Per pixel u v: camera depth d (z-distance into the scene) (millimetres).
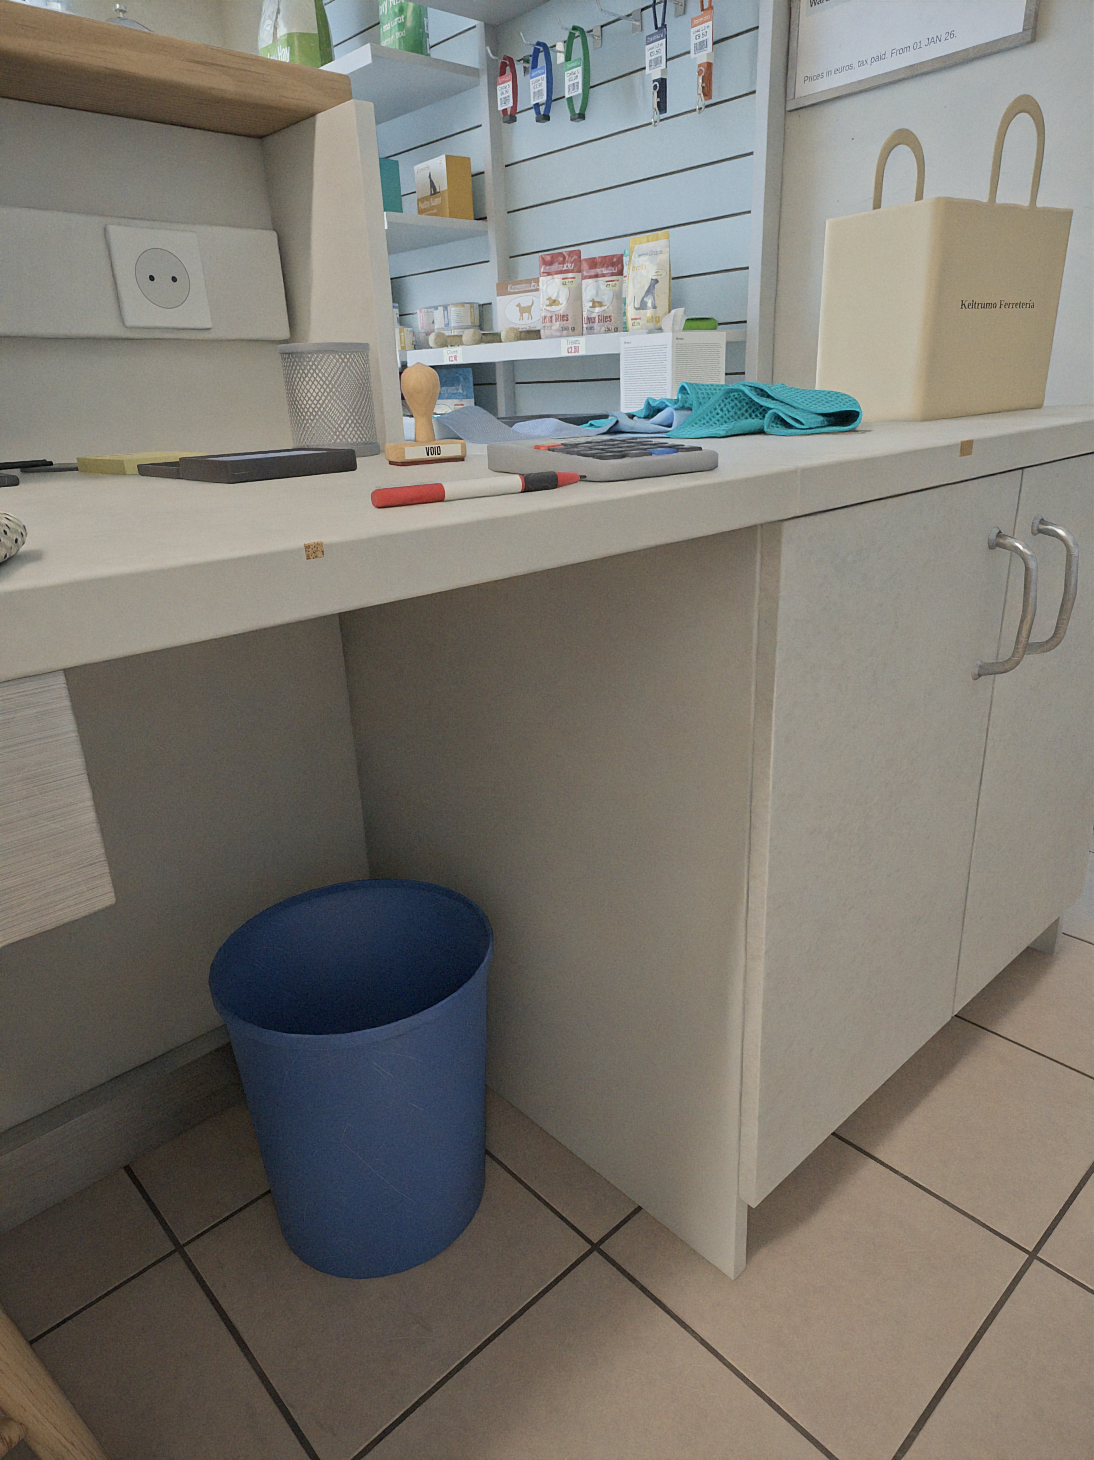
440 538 450
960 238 1006
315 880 1211
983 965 1146
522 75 2266
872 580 759
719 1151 881
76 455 914
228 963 938
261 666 1092
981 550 880
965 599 882
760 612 691
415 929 1057
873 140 1738
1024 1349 850
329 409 927
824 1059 903
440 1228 942
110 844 1022
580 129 2182
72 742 378
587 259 2126
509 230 2424
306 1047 807
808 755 754
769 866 753
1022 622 886
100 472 793
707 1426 797
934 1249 944
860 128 1750
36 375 878
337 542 413
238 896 1141
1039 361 1155
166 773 1045
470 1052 906
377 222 881
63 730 374
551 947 997
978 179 1629
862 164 1762
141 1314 913
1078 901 1530
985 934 1126
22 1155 1002
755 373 1965
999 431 842
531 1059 1085
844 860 838
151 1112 1091
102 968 1048
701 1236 935
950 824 981
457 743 1028
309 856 1196
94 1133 1050
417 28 2211
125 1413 829
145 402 945
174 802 1059
